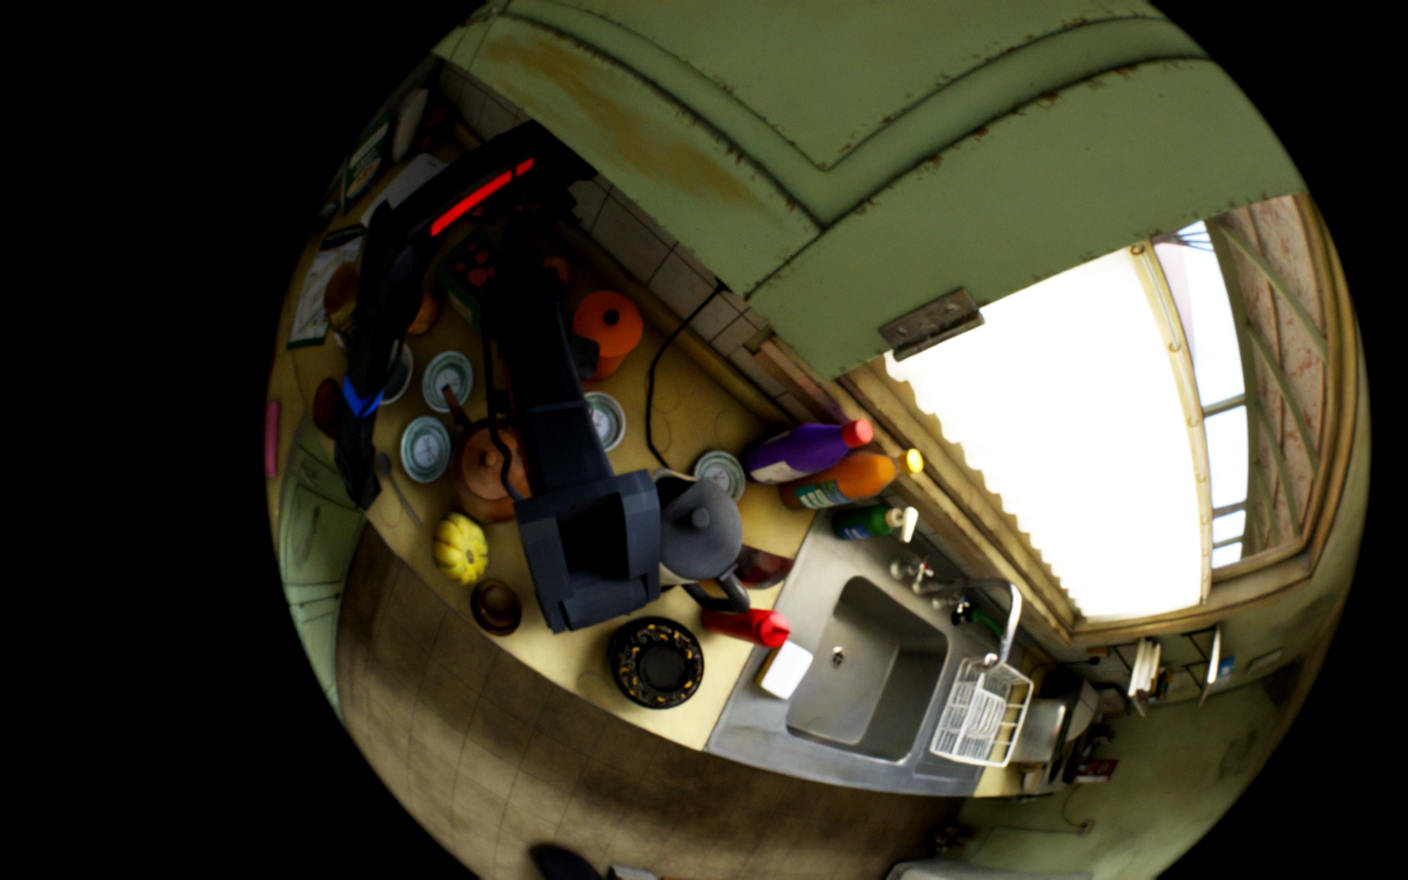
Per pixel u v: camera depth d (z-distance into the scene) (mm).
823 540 872
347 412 222
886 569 965
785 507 832
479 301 470
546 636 499
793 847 1408
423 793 388
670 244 592
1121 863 742
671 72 116
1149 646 958
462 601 424
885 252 155
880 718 1022
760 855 1292
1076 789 1688
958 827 2045
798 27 90
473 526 421
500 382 537
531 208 587
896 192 134
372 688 511
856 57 96
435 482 436
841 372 216
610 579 249
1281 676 775
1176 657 1061
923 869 1524
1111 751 1730
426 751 583
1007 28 67
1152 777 1275
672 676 529
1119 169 88
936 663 1048
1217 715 1180
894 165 130
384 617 712
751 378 784
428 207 178
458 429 441
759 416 829
